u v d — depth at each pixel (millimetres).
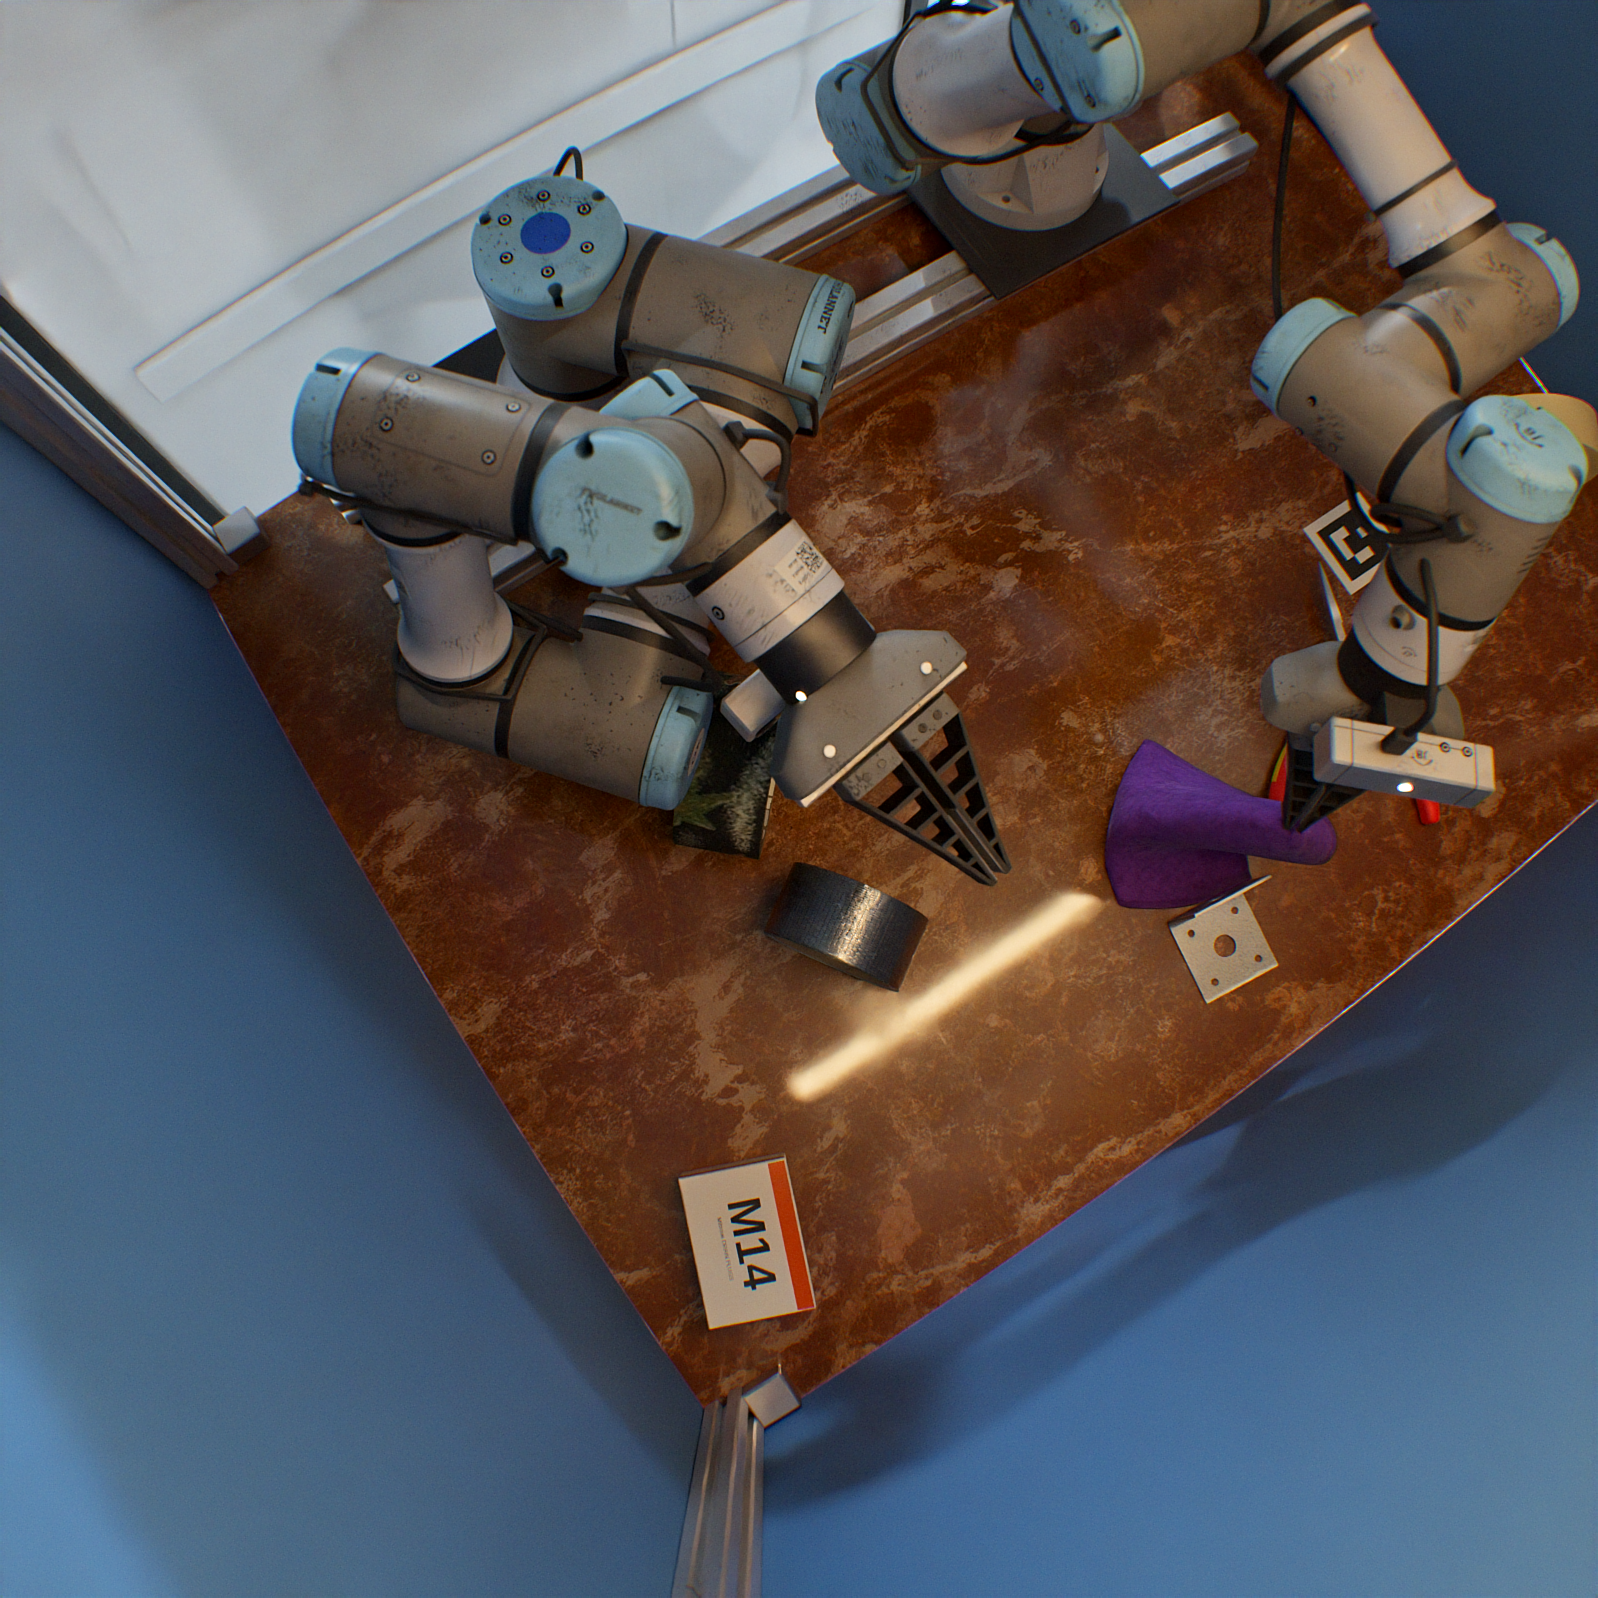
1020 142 856
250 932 579
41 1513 220
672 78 1136
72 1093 340
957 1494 531
